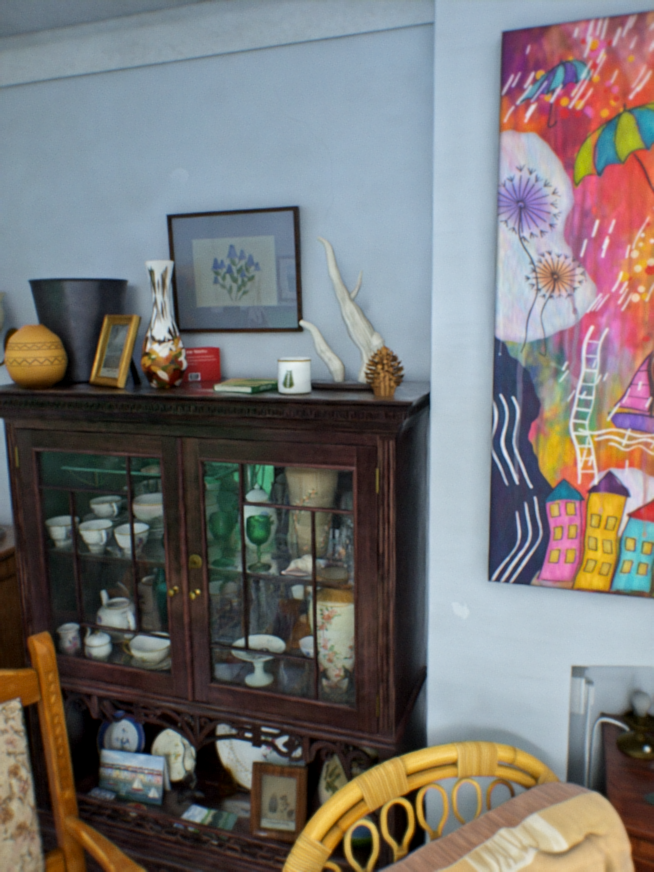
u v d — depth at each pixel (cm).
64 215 204.5
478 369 143.2
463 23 133.7
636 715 165.5
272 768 182.1
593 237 128.8
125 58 188.8
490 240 138.5
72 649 191.9
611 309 129.7
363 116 172.0
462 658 154.4
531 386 136.6
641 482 132.9
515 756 123.5
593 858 103.7
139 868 153.9
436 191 140.3
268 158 181.6
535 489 139.5
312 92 175.2
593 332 131.4
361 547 150.6
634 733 167.0
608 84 124.0
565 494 137.8
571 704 164.6
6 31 187.3
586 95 125.5
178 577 167.3
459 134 137.2
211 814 191.3
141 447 164.8
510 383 137.8
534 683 150.0
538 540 141.0
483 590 150.4
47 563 182.4
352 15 167.2
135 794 197.5
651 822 143.1
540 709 150.5
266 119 180.1
